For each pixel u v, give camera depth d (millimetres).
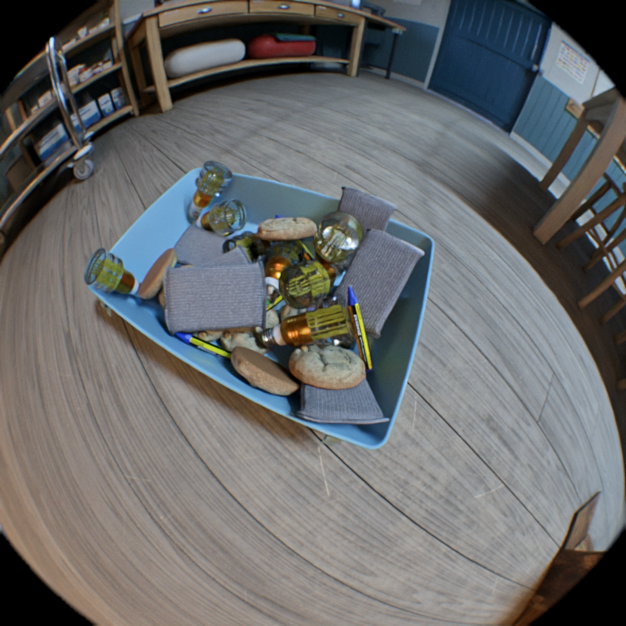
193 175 372
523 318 381
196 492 231
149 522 192
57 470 179
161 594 114
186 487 232
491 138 1064
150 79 908
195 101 926
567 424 272
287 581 176
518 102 1045
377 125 733
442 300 381
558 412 288
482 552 176
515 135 1329
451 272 411
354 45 1115
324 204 346
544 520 172
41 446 187
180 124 717
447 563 178
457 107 1482
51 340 289
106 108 736
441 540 204
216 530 208
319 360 254
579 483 188
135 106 841
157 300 327
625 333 314
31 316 301
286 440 276
